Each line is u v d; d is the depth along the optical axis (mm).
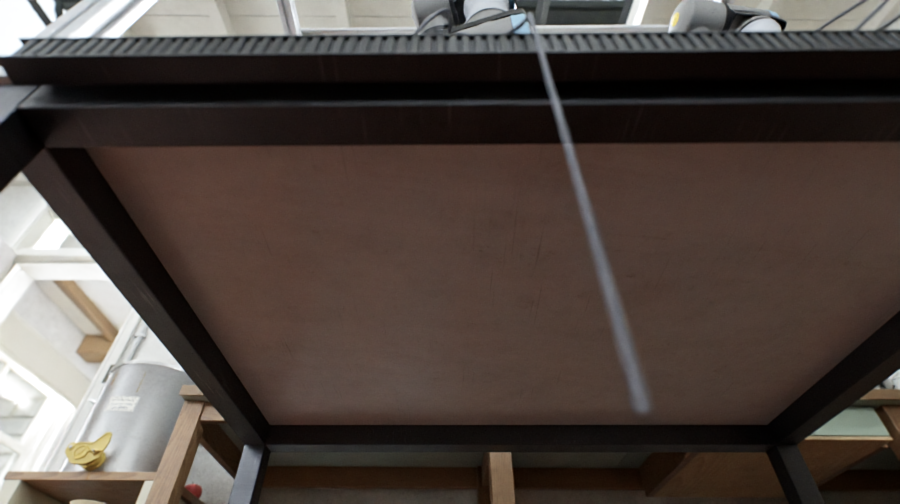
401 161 587
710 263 723
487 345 894
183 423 1311
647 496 1671
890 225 663
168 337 790
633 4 2207
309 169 597
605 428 1144
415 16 840
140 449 1498
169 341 799
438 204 638
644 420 1133
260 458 1106
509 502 1181
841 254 707
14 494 1377
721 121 490
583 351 908
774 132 499
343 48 480
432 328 853
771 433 1130
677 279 750
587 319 831
